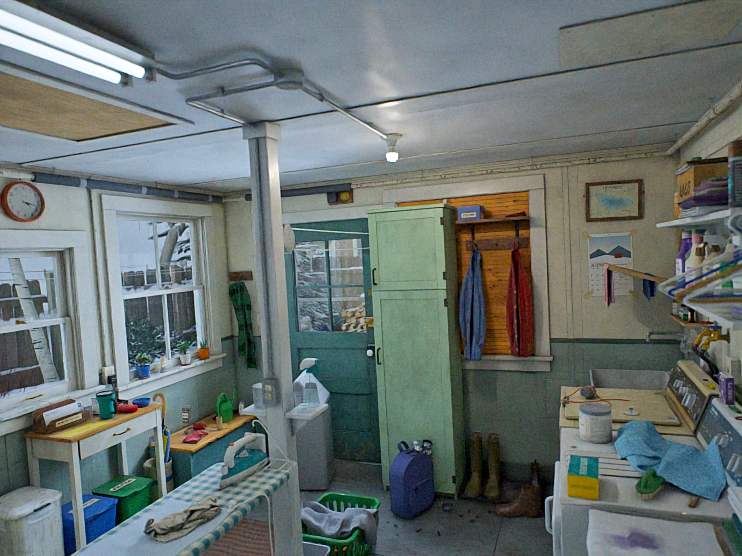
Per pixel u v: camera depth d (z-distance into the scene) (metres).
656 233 3.350
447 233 3.522
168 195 3.818
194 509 1.710
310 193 4.149
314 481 3.779
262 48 1.466
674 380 2.684
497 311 3.761
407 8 1.271
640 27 1.447
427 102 2.095
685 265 2.321
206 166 3.244
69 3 1.159
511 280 3.570
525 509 3.269
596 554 1.393
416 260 3.507
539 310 3.633
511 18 1.359
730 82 2.047
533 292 3.639
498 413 3.810
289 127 2.379
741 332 2.204
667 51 1.665
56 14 1.178
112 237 3.420
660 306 3.372
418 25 1.371
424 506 3.378
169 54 1.472
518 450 3.776
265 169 2.263
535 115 2.405
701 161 2.036
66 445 2.738
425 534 3.133
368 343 4.158
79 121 2.078
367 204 4.074
